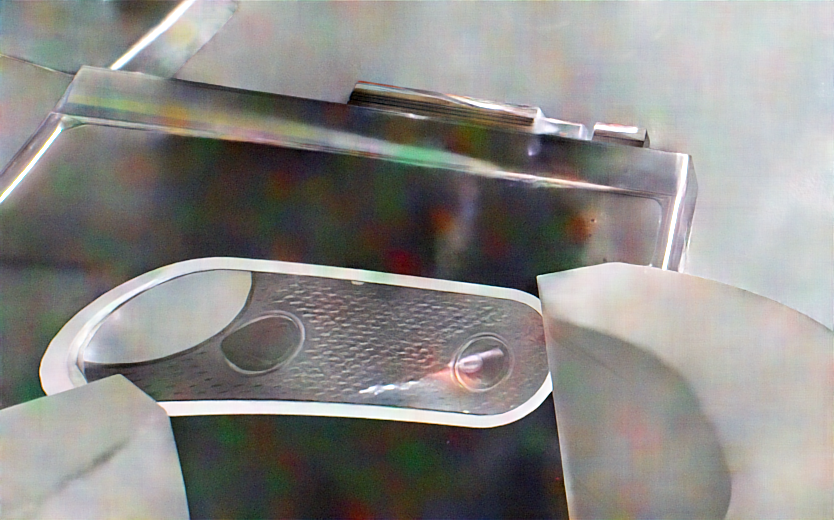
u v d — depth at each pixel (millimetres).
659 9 210
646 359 73
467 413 148
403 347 161
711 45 208
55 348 146
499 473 144
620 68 204
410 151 160
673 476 73
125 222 152
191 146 157
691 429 66
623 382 78
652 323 79
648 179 164
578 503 95
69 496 64
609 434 84
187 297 161
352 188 157
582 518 95
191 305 161
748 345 71
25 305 148
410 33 201
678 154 166
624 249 159
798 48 211
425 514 141
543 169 162
